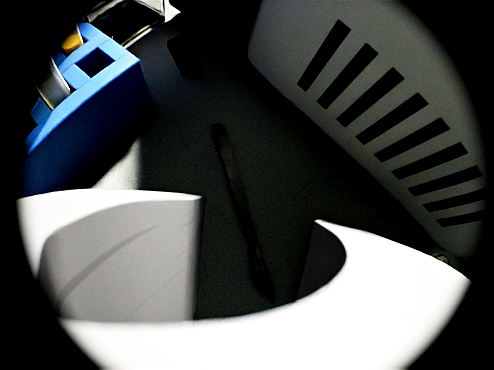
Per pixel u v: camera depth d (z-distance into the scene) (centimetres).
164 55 19.1
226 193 17.0
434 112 11.6
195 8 17.6
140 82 14.1
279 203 18.0
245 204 16.8
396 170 16.6
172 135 17.1
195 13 18.1
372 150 16.9
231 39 18.3
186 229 6.6
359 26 11.0
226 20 16.8
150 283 5.4
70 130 11.3
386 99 13.2
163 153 16.5
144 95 15.4
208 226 15.9
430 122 12.2
